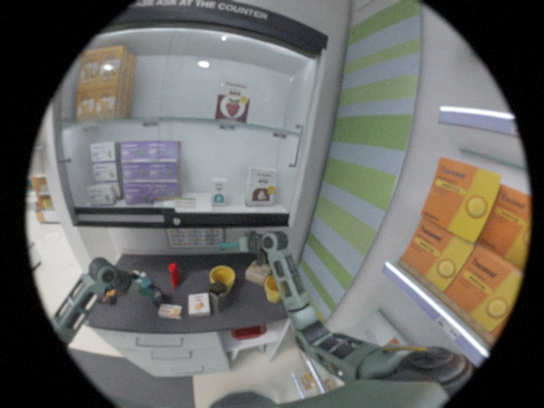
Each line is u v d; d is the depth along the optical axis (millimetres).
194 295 525
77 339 463
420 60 273
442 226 186
